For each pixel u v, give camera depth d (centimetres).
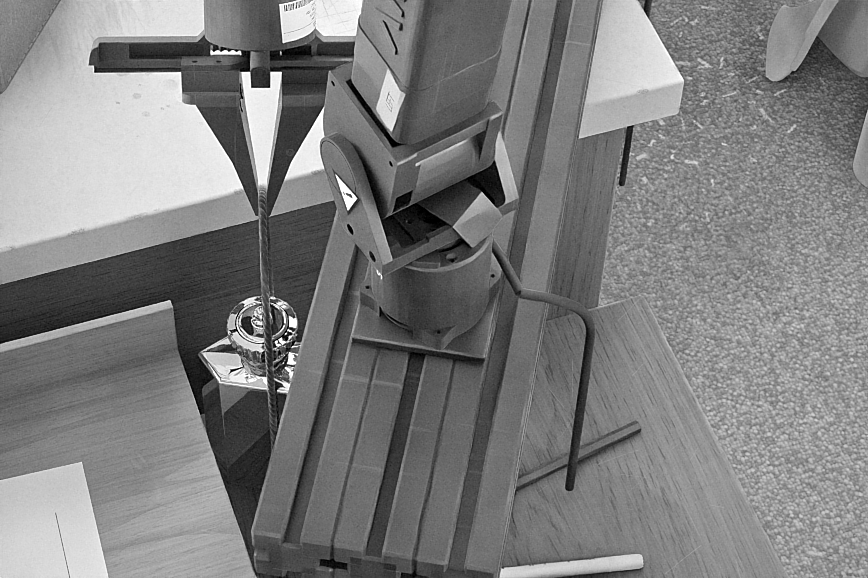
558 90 119.1
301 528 101.9
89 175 119.6
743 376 220.4
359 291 108.2
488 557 100.4
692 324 224.4
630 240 231.2
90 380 115.9
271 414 115.4
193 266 127.9
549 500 123.7
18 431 113.7
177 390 115.6
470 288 105.1
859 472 213.5
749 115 243.0
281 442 104.1
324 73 107.3
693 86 245.6
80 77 124.3
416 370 107.8
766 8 253.8
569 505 123.5
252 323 112.5
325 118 101.8
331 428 104.7
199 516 110.7
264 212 109.9
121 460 112.7
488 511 102.0
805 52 240.7
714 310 225.6
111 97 123.3
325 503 102.0
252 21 104.3
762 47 249.8
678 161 238.4
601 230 136.1
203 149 121.1
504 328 109.6
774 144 240.4
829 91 245.7
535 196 115.2
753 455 214.4
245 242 127.8
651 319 132.0
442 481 103.0
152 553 109.3
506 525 102.5
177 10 127.8
